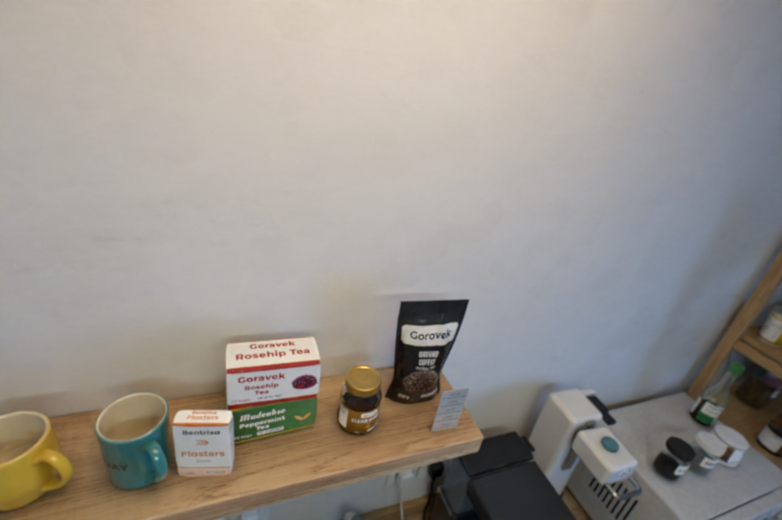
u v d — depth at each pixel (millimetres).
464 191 693
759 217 1084
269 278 637
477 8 554
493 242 774
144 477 534
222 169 534
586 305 986
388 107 576
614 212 860
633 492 858
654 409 1277
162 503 530
